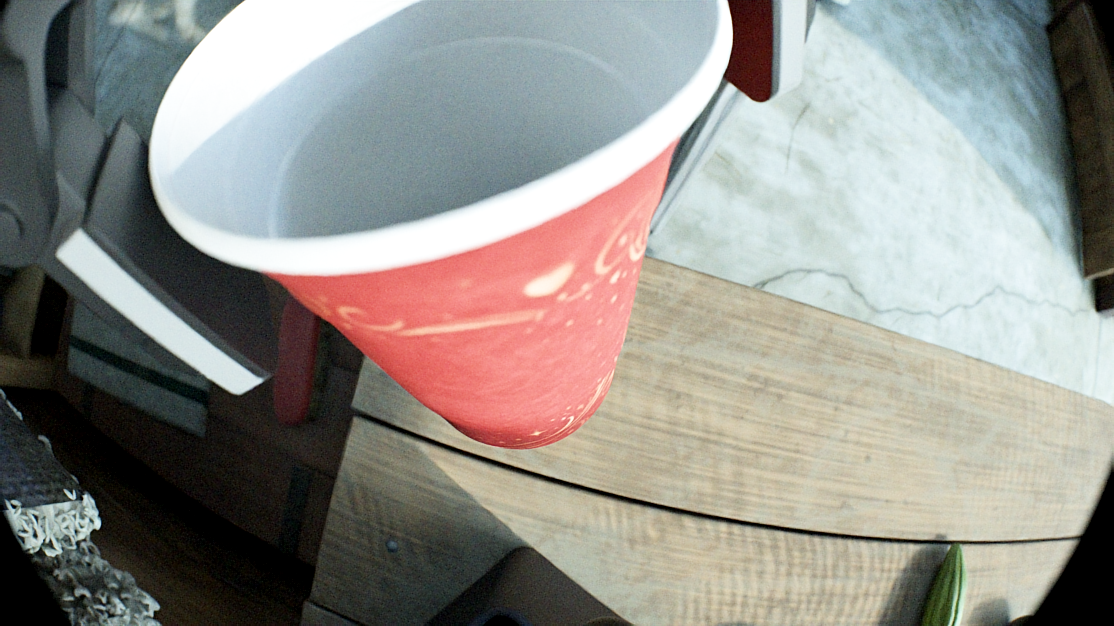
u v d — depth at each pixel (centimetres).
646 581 28.1
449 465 29.8
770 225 120.8
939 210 121.1
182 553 61.8
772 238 120.2
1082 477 27.1
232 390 6.4
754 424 30.0
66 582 12.7
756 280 118.3
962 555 25.6
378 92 10.5
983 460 28.6
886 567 27.4
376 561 28.5
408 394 30.7
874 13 134.2
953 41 133.1
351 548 28.7
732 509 29.0
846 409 30.0
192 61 6.8
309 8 8.7
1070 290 115.0
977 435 29.0
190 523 72.7
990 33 134.7
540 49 10.3
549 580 24.2
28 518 9.0
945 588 24.6
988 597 25.7
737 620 27.3
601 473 29.7
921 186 122.5
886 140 125.2
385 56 10.2
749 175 123.3
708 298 31.6
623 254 7.1
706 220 121.3
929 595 26.0
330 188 10.4
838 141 125.1
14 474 9.7
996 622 24.9
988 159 124.3
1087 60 107.7
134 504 66.6
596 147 11.2
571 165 12.2
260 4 7.9
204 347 5.7
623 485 29.5
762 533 28.5
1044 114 128.2
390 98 10.8
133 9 142.1
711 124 65.1
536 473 31.1
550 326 7.4
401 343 7.1
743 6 6.6
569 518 29.1
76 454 68.0
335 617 27.7
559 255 5.7
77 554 14.8
